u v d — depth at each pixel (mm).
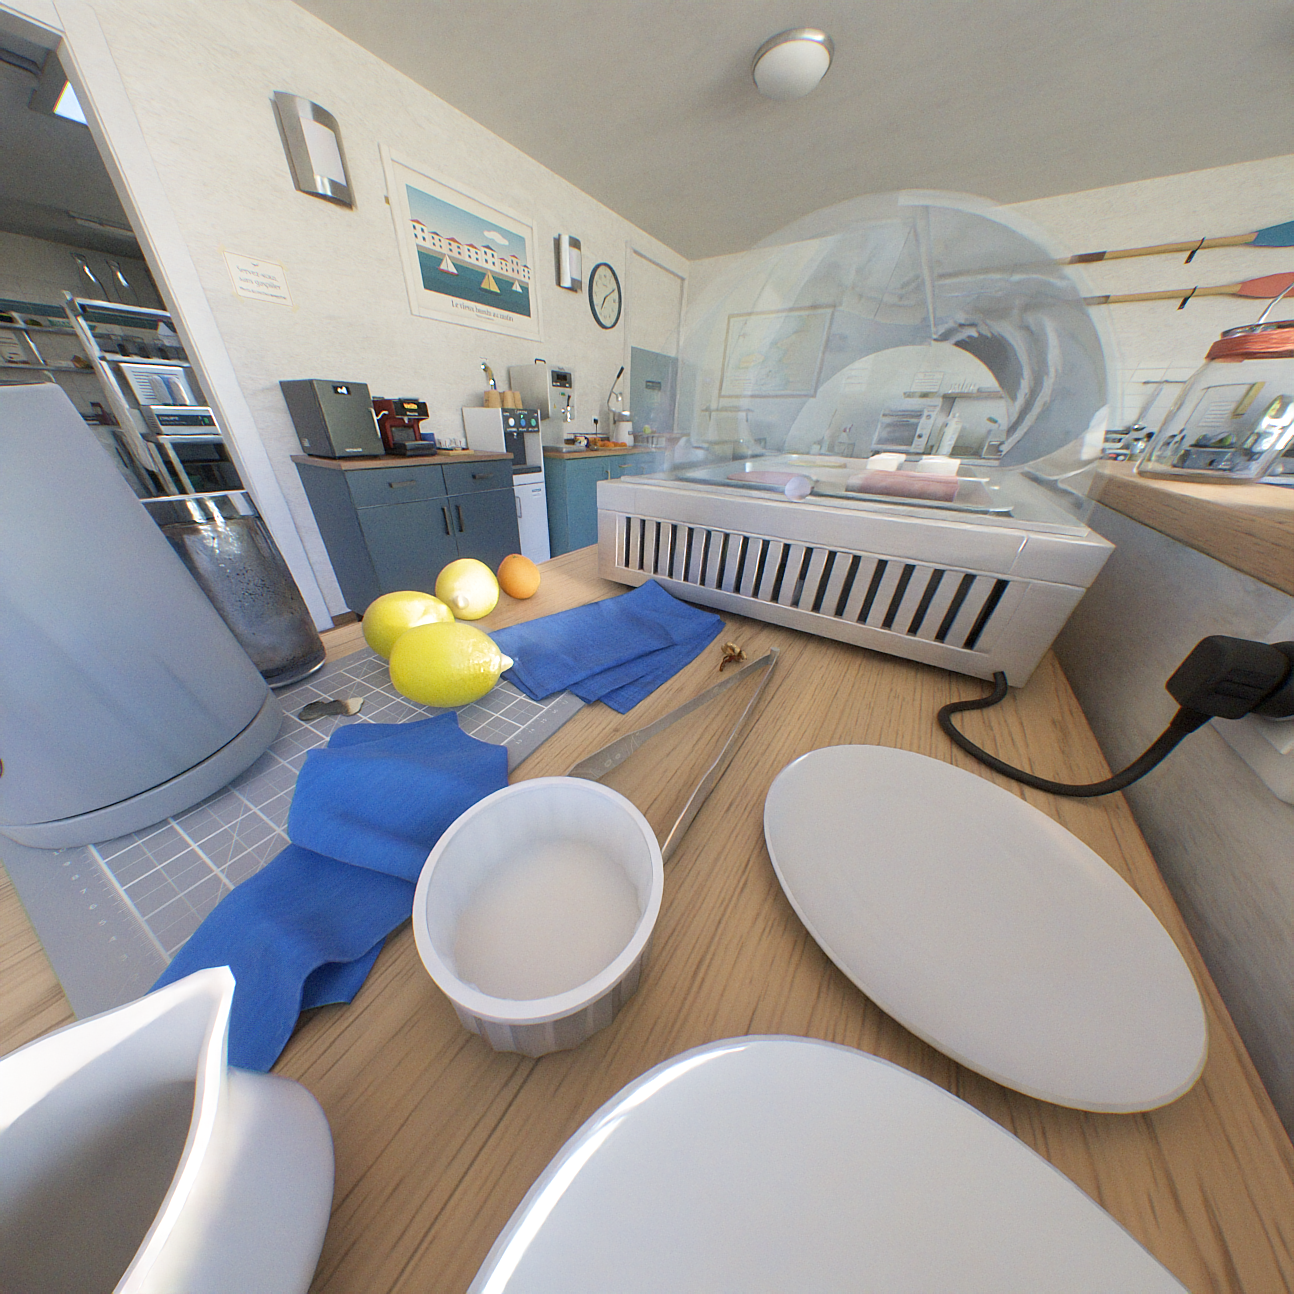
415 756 234
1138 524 387
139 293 4449
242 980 148
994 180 2542
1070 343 2904
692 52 1721
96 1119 89
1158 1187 119
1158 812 248
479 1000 117
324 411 1690
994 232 2890
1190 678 206
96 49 1271
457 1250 107
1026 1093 124
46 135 2380
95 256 4167
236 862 193
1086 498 529
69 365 4119
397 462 1892
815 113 2038
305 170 1669
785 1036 104
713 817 226
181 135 1449
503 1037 129
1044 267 2833
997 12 1519
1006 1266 80
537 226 2618
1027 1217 83
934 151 2292
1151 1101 122
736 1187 87
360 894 178
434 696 270
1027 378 3004
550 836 203
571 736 280
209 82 1462
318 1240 92
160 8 1343
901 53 1697
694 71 1814
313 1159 97
